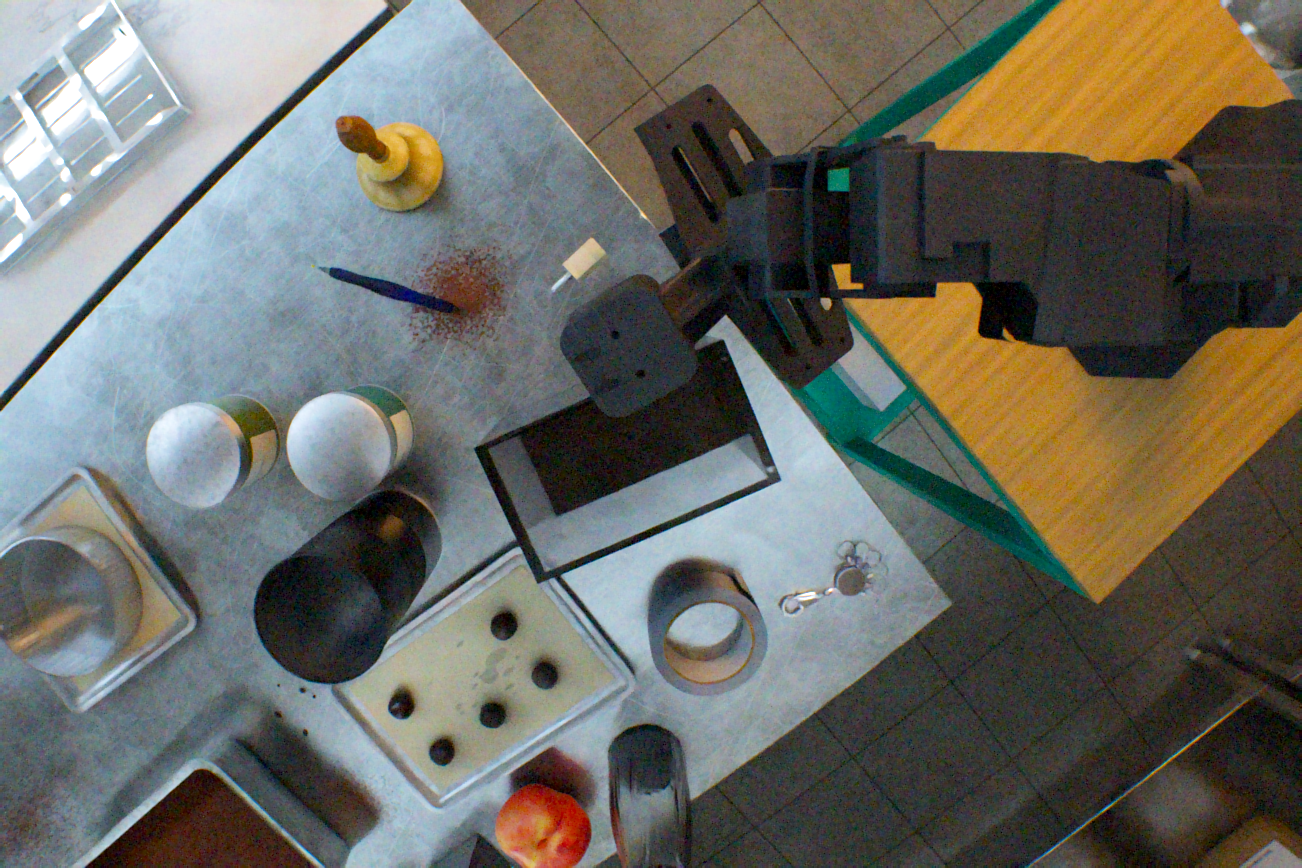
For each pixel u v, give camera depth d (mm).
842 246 285
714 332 683
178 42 659
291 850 726
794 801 1708
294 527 714
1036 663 1655
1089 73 626
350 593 670
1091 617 1638
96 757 753
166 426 613
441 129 666
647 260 677
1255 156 232
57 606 723
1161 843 1496
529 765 740
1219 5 615
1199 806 1483
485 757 736
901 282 239
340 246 681
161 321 692
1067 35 623
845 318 368
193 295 689
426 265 681
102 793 759
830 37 1496
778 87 1512
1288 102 574
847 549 706
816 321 364
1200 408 662
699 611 716
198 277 686
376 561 543
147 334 694
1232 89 624
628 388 314
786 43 1500
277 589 553
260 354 694
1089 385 662
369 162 614
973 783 1696
